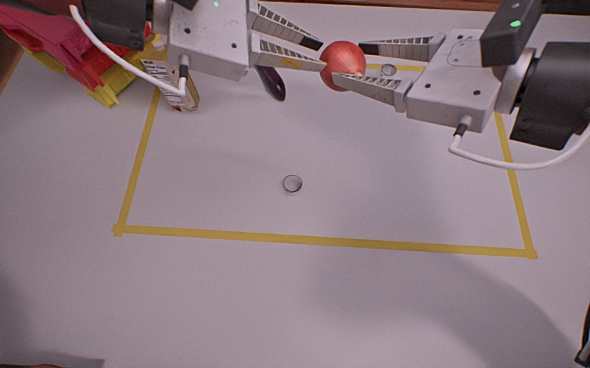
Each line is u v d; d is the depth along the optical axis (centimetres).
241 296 65.0
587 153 79.3
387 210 72.8
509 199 74.1
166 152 78.4
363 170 76.9
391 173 76.6
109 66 77.2
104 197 73.4
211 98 85.1
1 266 66.9
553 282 66.7
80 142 79.3
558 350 61.5
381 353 61.0
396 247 69.3
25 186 74.4
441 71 33.1
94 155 77.8
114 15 28.6
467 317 63.8
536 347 61.7
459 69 32.5
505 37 23.2
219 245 69.2
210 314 63.5
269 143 79.7
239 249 68.9
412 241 69.9
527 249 69.4
